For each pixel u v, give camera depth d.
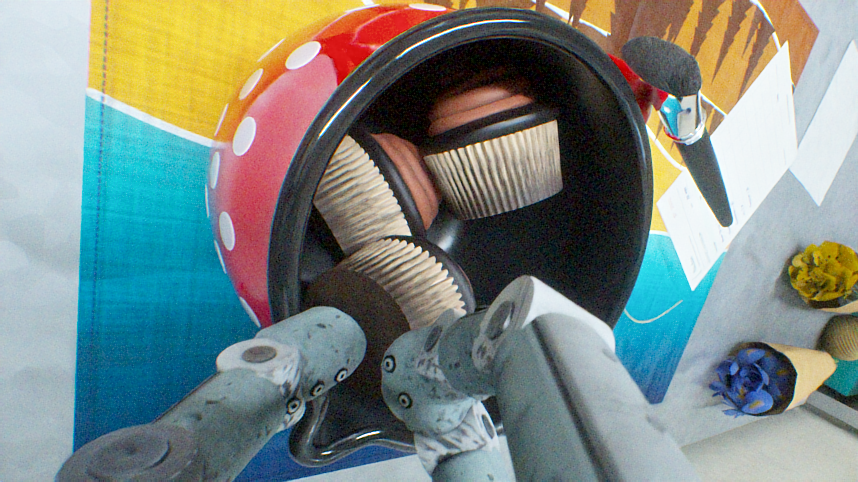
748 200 0.549
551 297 0.066
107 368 0.222
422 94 0.261
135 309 0.219
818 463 0.901
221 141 0.159
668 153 0.423
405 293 0.179
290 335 0.097
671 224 0.469
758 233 0.607
